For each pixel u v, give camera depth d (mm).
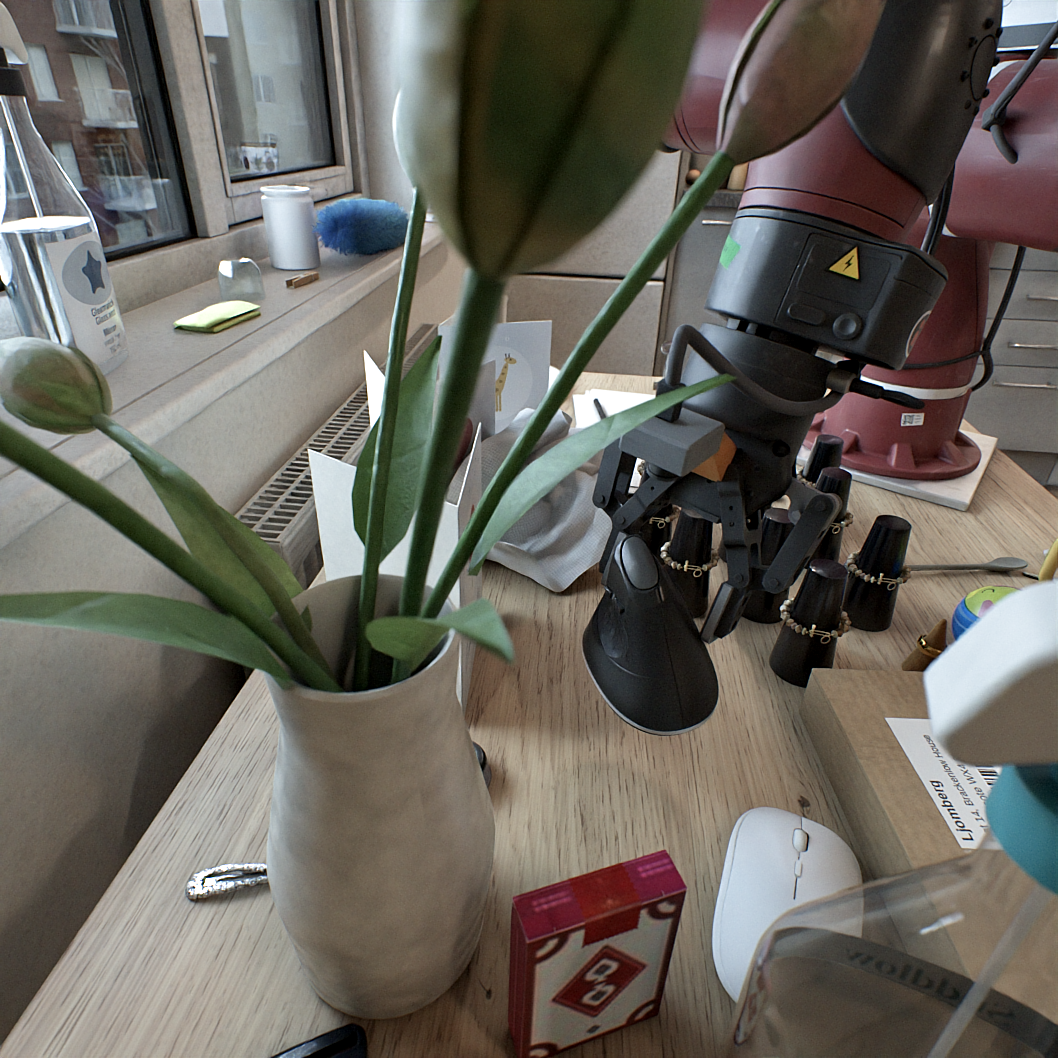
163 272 887
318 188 1257
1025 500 765
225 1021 309
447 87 65
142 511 614
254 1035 305
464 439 604
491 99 66
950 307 727
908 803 370
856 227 325
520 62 63
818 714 447
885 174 317
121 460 529
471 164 73
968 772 389
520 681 495
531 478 247
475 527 243
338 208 1048
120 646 601
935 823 360
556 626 550
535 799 411
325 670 259
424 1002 308
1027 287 2132
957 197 602
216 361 685
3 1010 514
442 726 258
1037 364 2239
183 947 335
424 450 282
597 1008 293
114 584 586
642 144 71
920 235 673
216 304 817
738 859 361
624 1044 306
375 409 612
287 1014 312
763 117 181
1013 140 555
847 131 315
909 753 399
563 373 219
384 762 244
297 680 273
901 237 339
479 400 605
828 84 175
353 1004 299
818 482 609
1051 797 144
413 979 291
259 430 814
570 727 460
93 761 581
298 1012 313
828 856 362
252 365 715
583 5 59
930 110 307
